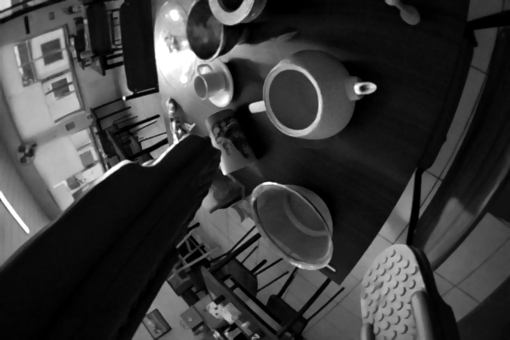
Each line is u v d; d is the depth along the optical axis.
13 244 1.873
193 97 0.601
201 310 3.080
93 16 1.121
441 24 0.163
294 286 2.276
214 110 0.555
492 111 0.172
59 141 3.590
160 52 0.634
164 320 3.303
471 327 0.248
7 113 2.452
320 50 0.269
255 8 0.230
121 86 3.938
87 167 4.448
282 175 0.480
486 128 0.184
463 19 0.140
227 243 3.092
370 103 0.280
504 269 0.636
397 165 0.287
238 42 0.382
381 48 0.232
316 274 1.881
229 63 0.441
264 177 0.528
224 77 0.466
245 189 0.611
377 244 1.264
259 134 0.475
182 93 0.637
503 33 0.131
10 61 2.072
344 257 0.446
